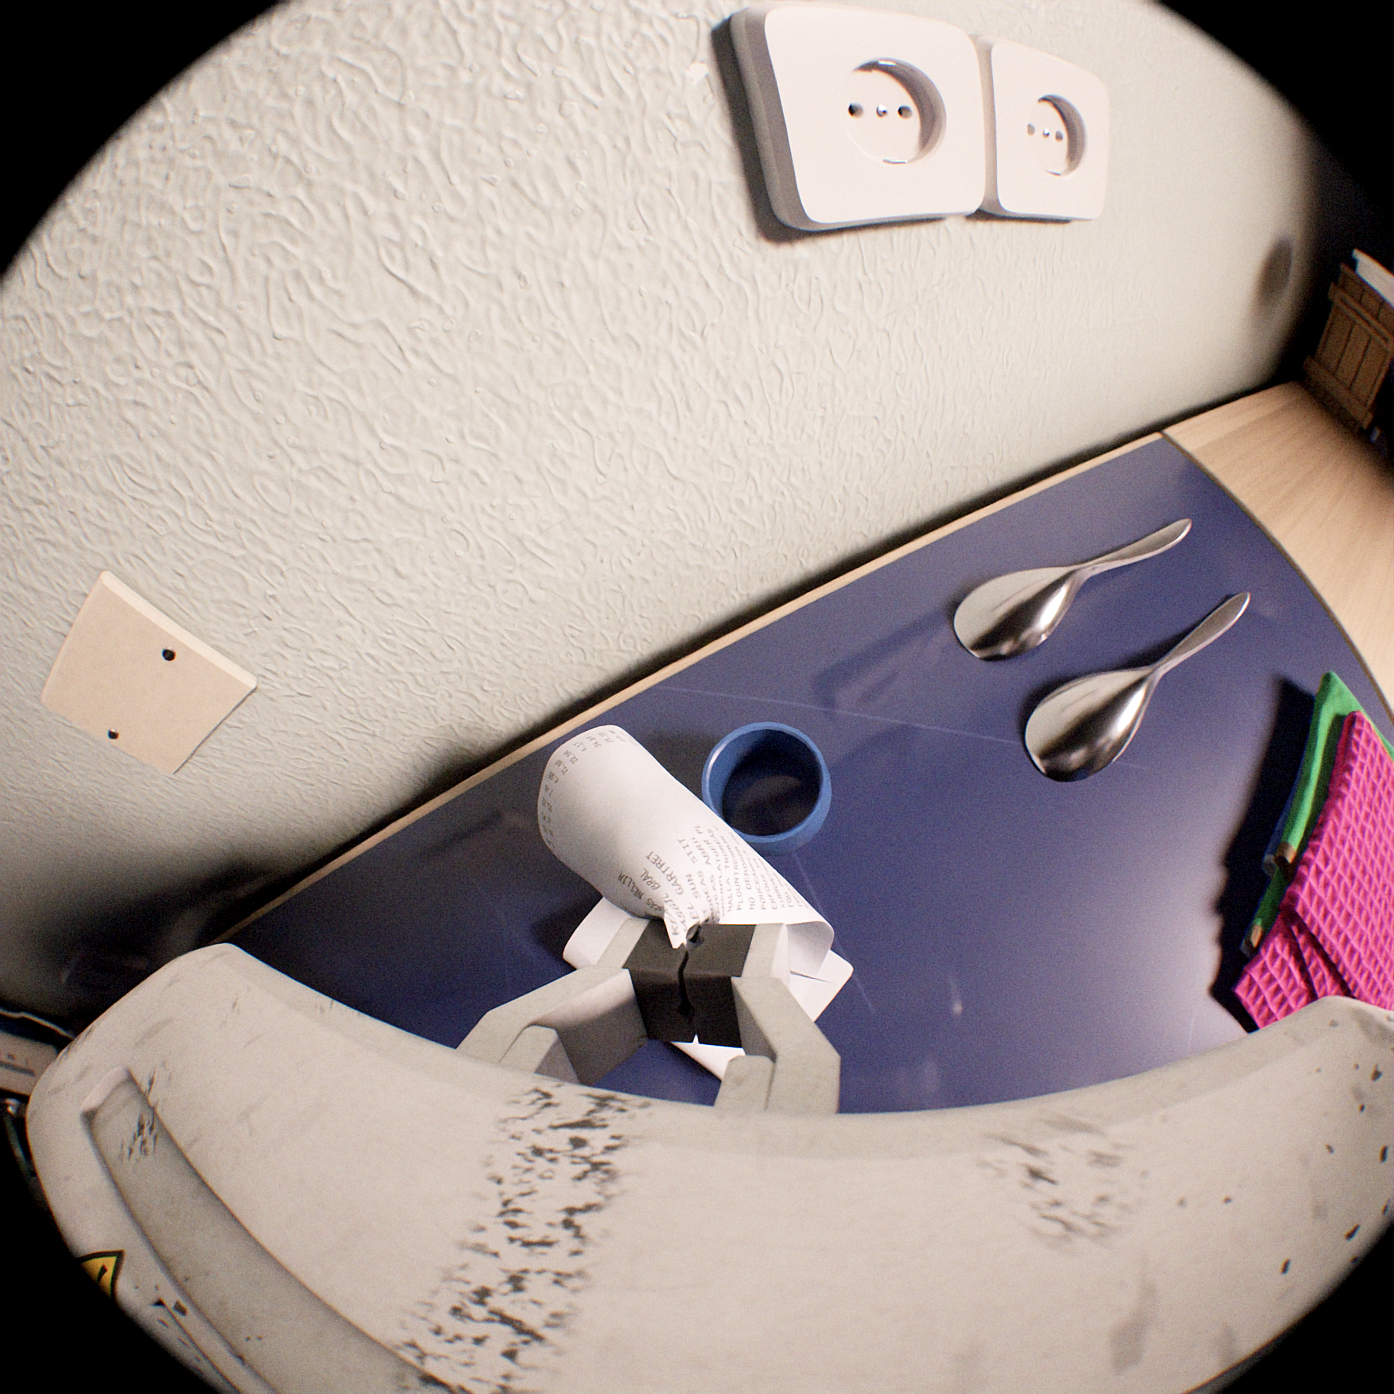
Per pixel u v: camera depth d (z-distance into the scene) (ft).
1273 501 0.626
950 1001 0.479
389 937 0.633
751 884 0.383
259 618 0.428
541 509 0.530
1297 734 0.464
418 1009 0.580
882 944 0.522
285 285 0.203
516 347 0.366
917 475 0.750
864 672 0.660
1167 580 0.616
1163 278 0.474
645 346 0.421
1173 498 0.674
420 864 0.673
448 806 0.702
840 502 0.734
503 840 0.663
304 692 0.542
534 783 0.689
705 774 0.554
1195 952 0.414
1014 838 0.536
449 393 0.371
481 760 0.856
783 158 0.262
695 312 0.408
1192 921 0.431
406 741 0.720
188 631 0.373
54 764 0.299
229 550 0.349
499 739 0.833
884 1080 0.457
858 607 0.701
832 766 0.618
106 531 0.227
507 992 0.574
